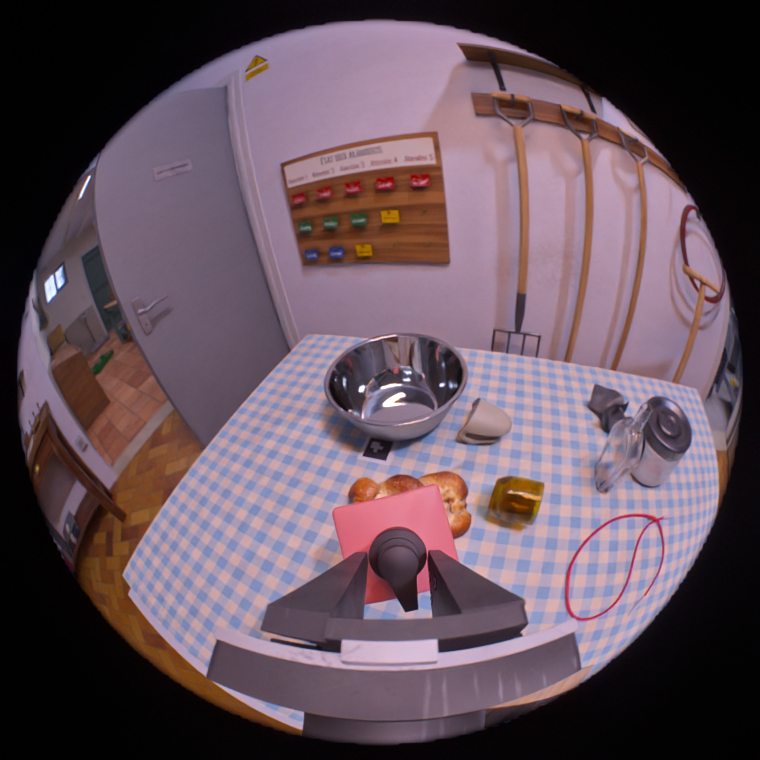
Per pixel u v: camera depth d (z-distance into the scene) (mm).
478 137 703
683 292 630
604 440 512
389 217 1010
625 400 579
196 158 803
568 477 473
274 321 1617
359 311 1411
